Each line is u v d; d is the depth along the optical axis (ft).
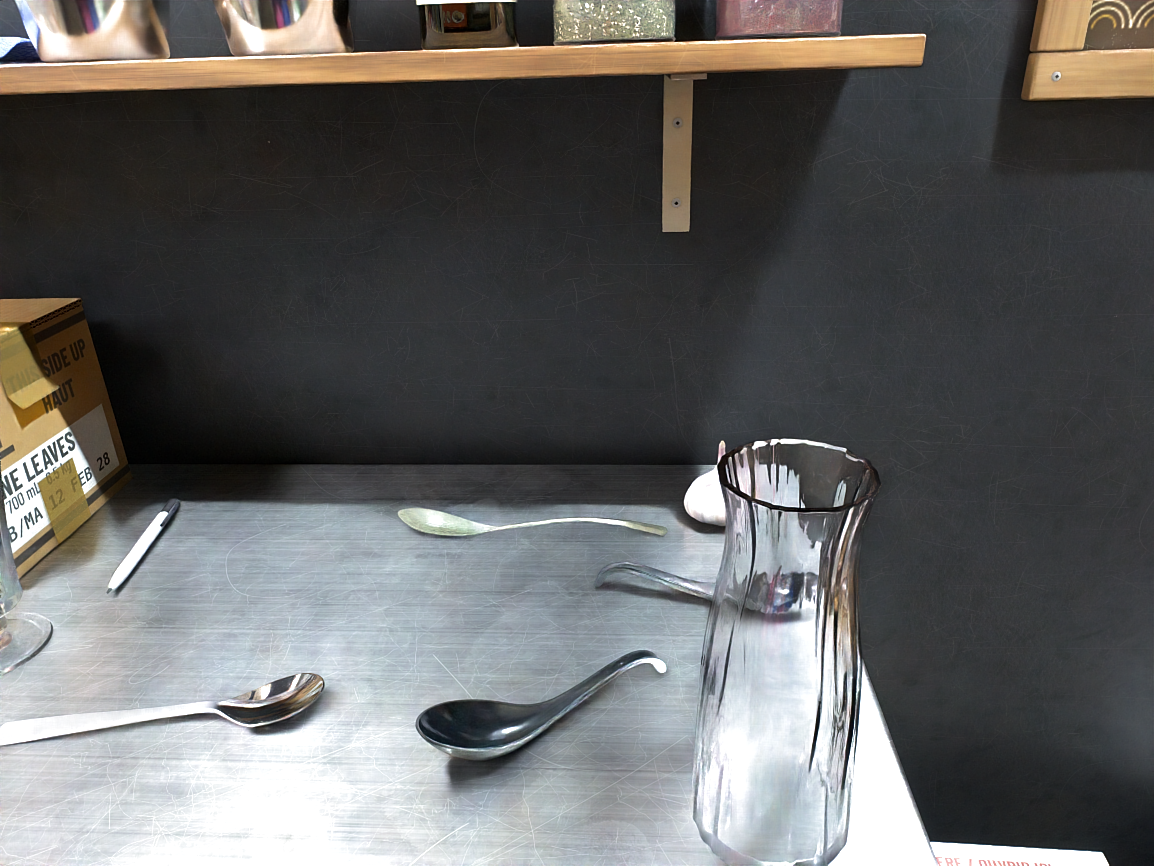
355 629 1.934
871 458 2.678
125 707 1.722
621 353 2.579
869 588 2.889
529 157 2.348
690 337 2.543
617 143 2.317
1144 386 2.521
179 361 2.683
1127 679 2.986
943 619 2.925
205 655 1.865
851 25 2.159
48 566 2.218
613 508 2.407
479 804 1.473
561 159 2.345
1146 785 3.192
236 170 2.413
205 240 2.507
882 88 2.217
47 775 1.563
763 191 2.348
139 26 1.895
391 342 2.610
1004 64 2.175
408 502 2.476
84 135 2.397
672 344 2.556
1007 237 2.360
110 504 2.521
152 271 2.559
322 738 1.627
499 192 2.394
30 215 2.507
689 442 2.694
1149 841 3.315
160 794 1.514
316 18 1.828
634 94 2.261
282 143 2.373
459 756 1.470
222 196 2.448
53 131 2.398
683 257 2.441
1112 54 2.098
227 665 1.832
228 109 2.342
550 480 2.576
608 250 2.445
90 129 2.389
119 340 2.664
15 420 2.150
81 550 2.286
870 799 1.457
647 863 1.356
